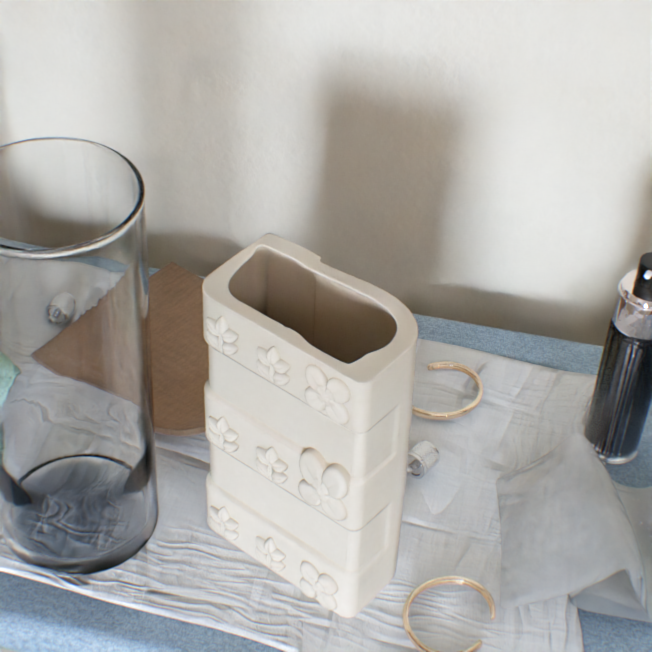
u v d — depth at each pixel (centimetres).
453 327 119.3
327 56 115.6
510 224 120.5
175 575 99.4
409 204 121.6
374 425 88.2
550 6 109.3
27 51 121.4
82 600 97.7
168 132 122.8
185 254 129.5
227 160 123.1
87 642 95.7
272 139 121.0
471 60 113.1
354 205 122.8
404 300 127.1
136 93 121.4
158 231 128.8
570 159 116.0
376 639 96.0
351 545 93.5
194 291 120.7
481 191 119.4
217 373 93.9
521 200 119.0
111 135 124.2
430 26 112.3
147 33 118.0
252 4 114.5
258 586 98.9
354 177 121.3
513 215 120.0
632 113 112.6
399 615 97.5
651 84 111.0
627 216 117.7
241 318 89.1
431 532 103.0
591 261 120.8
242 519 99.2
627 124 113.2
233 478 98.2
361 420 86.9
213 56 117.8
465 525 103.5
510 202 119.3
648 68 110.3
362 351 94.4
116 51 119.6
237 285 93.7
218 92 119.6
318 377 86.6
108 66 120.5
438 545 102.1
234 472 97.8
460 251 123.0
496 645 96.0
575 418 111.8
